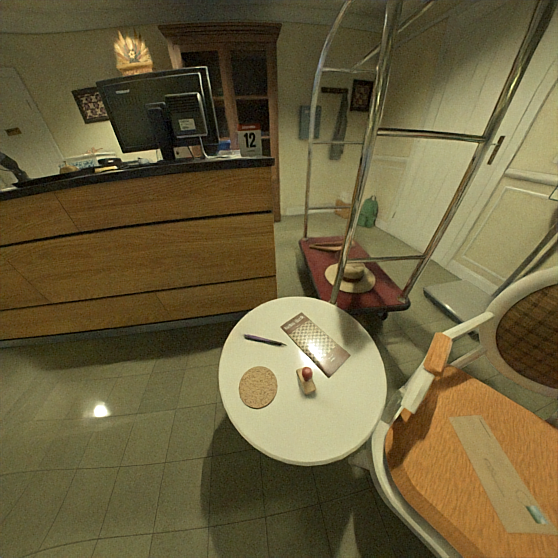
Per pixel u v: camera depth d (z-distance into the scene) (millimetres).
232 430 696
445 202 1516
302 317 582
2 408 690
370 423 345
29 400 734
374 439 453
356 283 1073
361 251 1434
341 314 592
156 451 629
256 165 629
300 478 572
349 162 2659
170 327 1120
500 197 1113
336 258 1353
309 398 391
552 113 785
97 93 1660
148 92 573
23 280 732
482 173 1191
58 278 768
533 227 964
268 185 701
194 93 572
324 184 2813
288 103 2088
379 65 381
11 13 1179
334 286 859
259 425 351
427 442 394
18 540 414
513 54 864
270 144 2024
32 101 1533
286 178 2660
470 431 399
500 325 454
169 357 967
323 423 351
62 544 410
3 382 791
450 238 1519
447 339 427
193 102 587
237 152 903
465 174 564
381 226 2419
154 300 964
